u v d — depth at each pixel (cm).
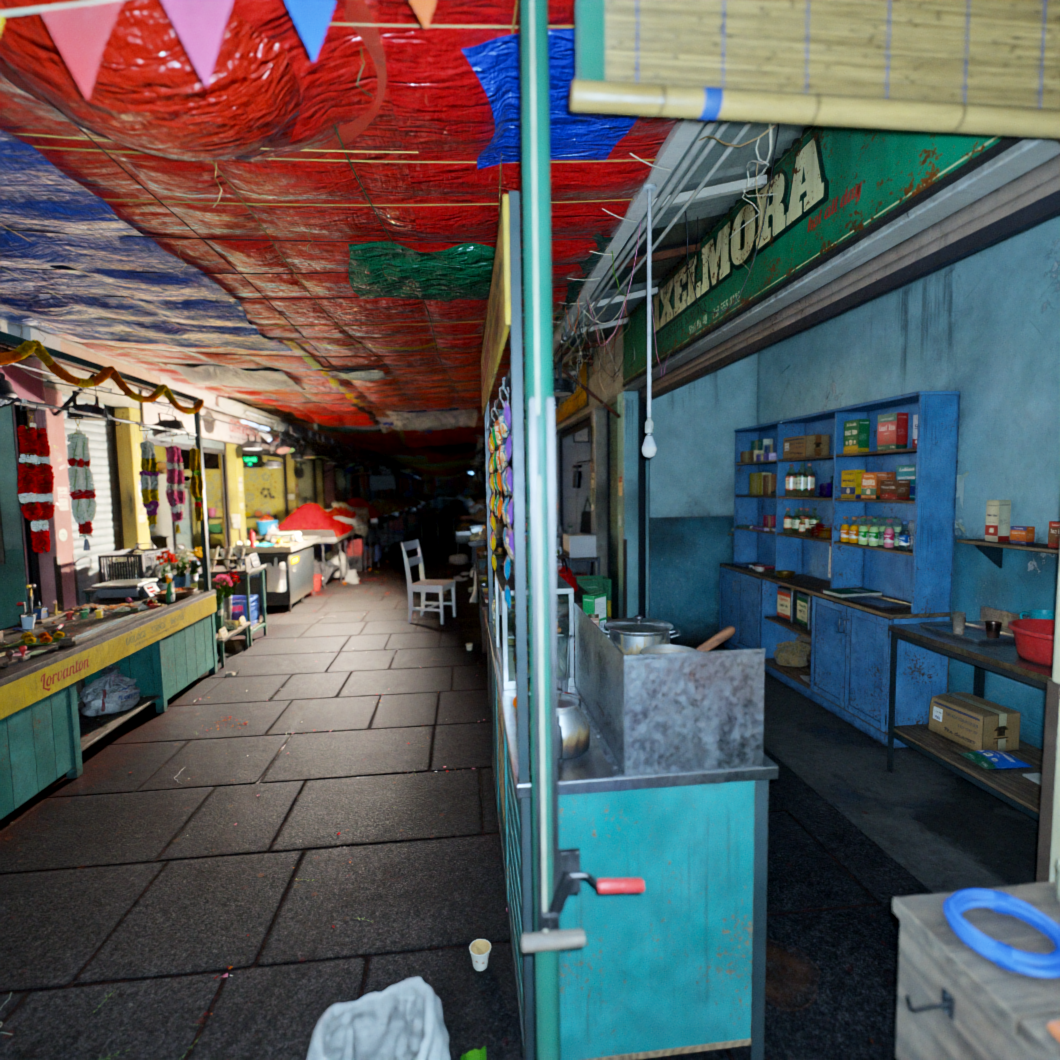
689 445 548.5
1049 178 163.7
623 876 144.7
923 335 352.2
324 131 176.0
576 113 177.9
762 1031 152.0
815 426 460.8
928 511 330.3
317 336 423.4
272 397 682.8
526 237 99.5
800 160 247.2
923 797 288.2
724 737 143.8
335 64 149.5
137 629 379.2
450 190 224.1
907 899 107.0
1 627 474.7
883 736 346.4
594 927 144.9
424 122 176.7
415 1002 133.3
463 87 163.5
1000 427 303.3
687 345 374.2
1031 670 233.1
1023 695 294.3
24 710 284.2
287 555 738.2
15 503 468.9
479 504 1542.3
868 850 247.2
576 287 349.6
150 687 412.9
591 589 572.8
